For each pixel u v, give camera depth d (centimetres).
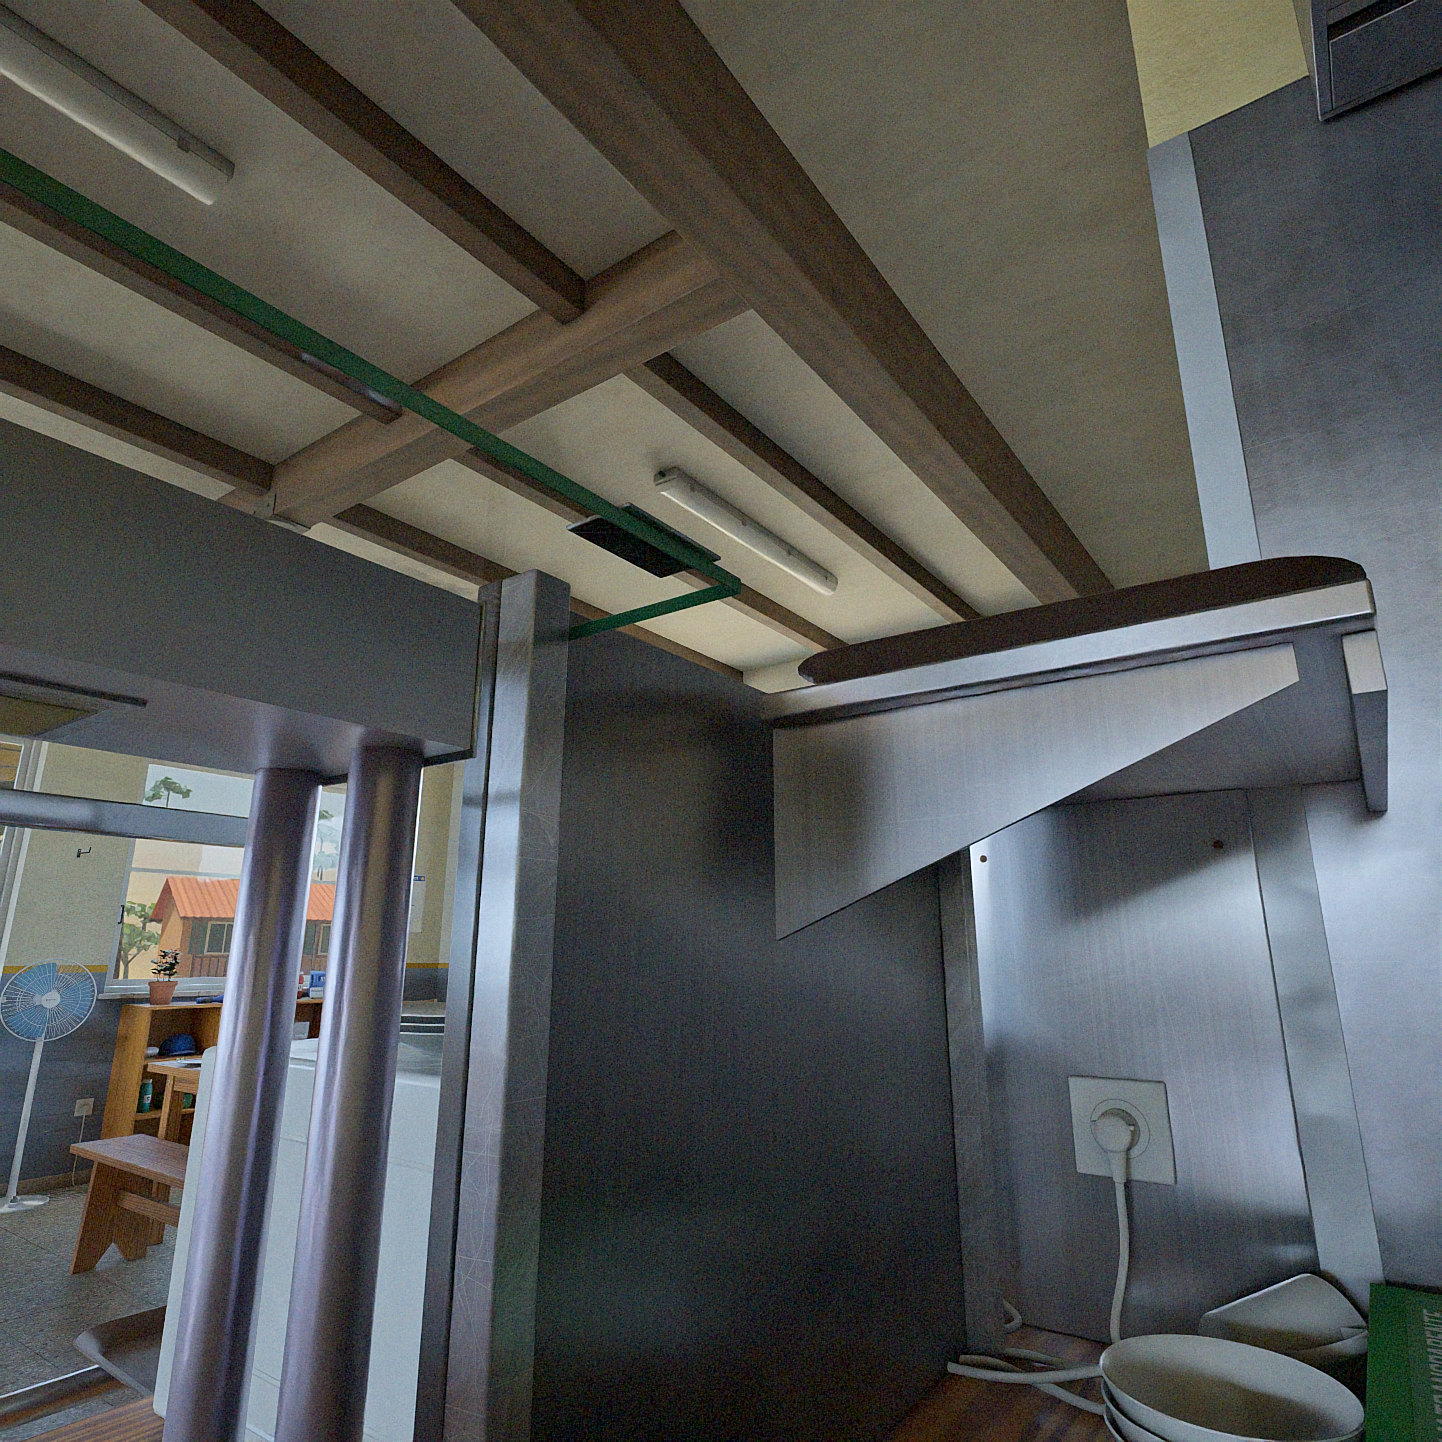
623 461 330.9
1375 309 84.7
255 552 32.3
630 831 51.4
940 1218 76.0
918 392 248.7
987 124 196.2
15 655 26.7
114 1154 356.1
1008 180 210.3
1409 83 87.1
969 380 283.6
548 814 42.9
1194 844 82.8
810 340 220.4
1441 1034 71.0
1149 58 104.0
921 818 52.8
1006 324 258.4
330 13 173.4
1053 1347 78.0
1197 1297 75.5
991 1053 89.6
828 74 185.1
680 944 53.5
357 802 37.7
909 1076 75.3
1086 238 227.3
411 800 38.6
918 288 244.5
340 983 35.7
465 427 28.1
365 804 37.6
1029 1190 84.9
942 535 388.6
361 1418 33.0
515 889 40.7
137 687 29.9
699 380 283.1
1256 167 94.2
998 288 244.4
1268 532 86.1
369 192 214.2
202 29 165.6
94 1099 499.5
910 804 53.4
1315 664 46.8
